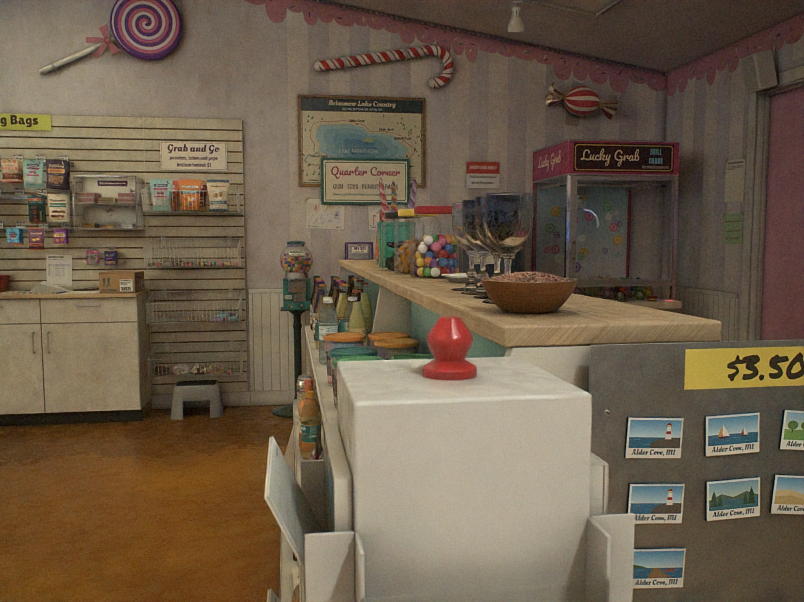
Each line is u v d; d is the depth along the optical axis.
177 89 5.167
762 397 0.825
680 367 0.806
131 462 4.054
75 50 5.042
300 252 5.053
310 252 5.412
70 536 3.045
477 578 0.515
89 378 4.843
